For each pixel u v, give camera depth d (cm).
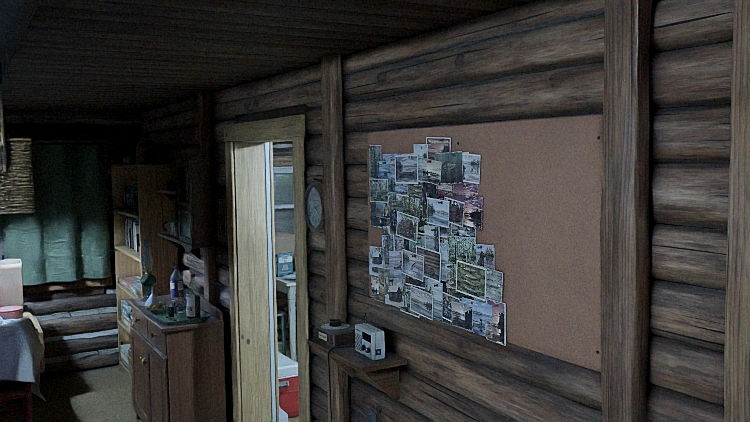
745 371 142.5
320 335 286.1
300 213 334.7
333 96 295.5
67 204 592.5
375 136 273.3
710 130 153.9
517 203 204.8
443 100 238.1
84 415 518.2
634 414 168.1
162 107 571.7
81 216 607.8
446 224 234.6
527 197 201.0
